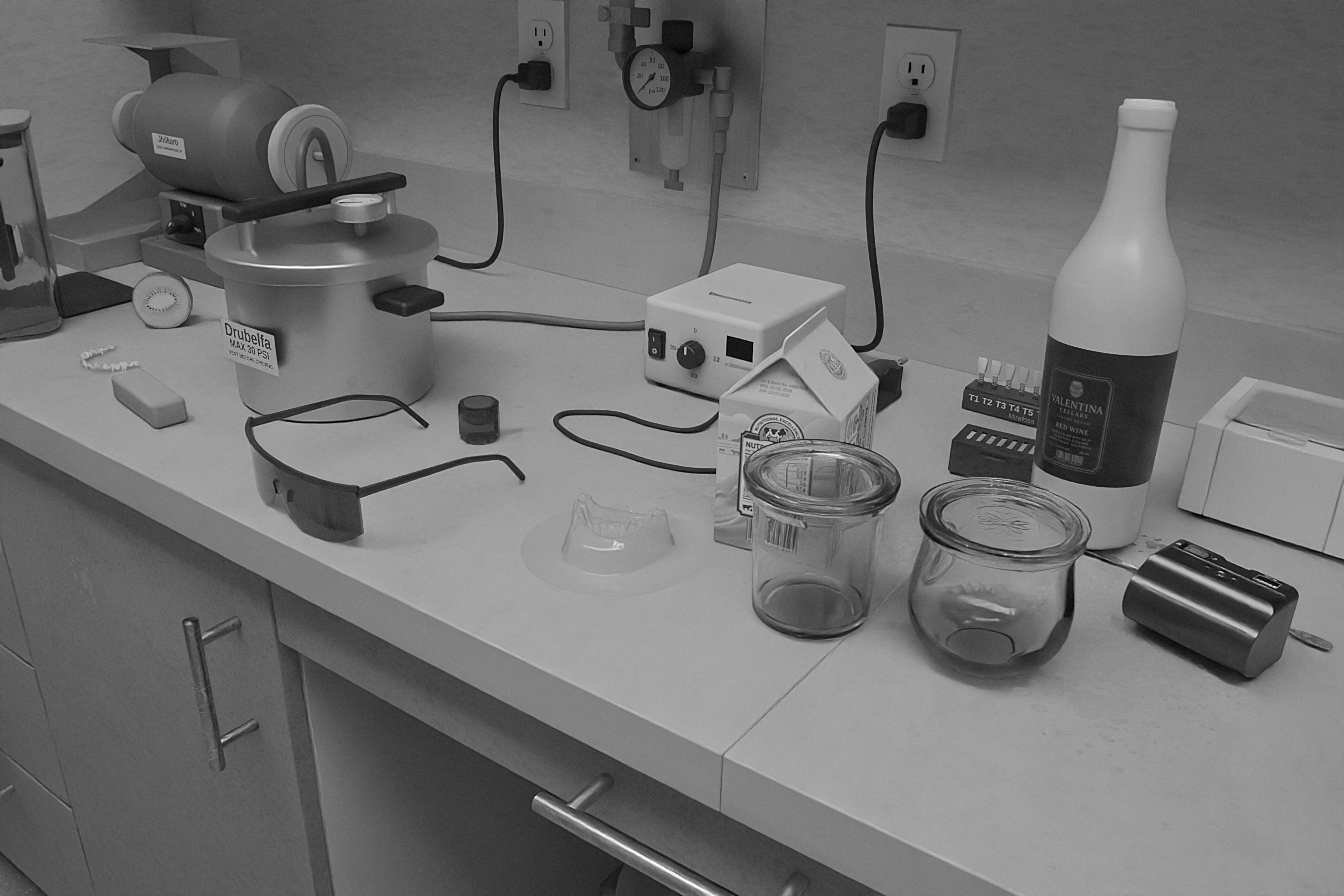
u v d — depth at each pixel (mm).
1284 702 612
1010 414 953
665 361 988
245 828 983
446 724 740
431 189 1393
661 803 639
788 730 584
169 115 1218
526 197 1306
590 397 982
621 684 616
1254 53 849
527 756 699
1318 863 504
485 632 657
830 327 746
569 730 632
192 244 1279
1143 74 900
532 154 1303
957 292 1037
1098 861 504
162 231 1343
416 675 742
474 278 1295
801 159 1105
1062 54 932
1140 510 748
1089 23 911
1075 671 635
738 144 1136
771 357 737
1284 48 836
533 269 1333
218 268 877
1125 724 593
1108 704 609
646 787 642
